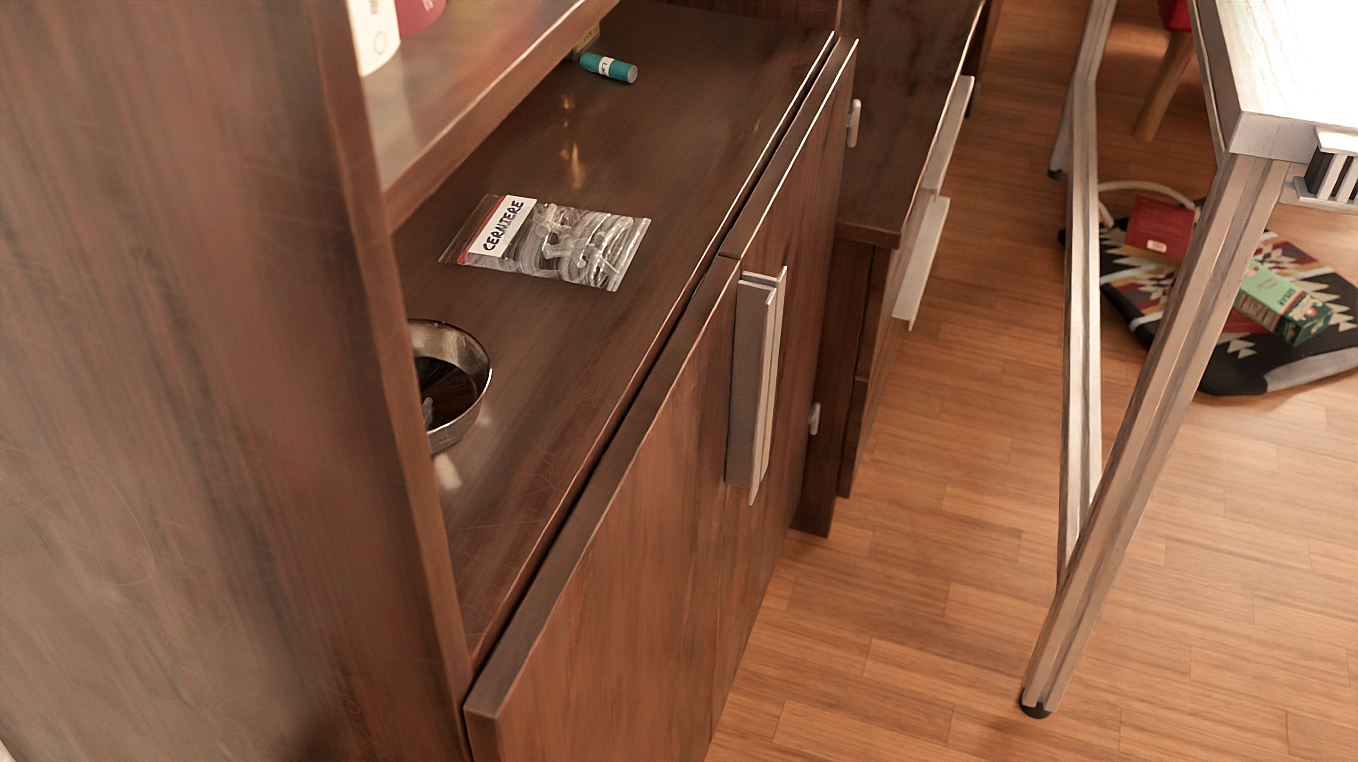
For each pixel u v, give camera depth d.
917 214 1.427
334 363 0.368
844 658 1.349
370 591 0.453
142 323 0.391
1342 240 2.057
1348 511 1.541
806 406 1.277
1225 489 1.570
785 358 1.044
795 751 1.254
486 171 0.816
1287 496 1.562
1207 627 1.390
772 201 0.814
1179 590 1.433
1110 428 1.662
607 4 0.505
